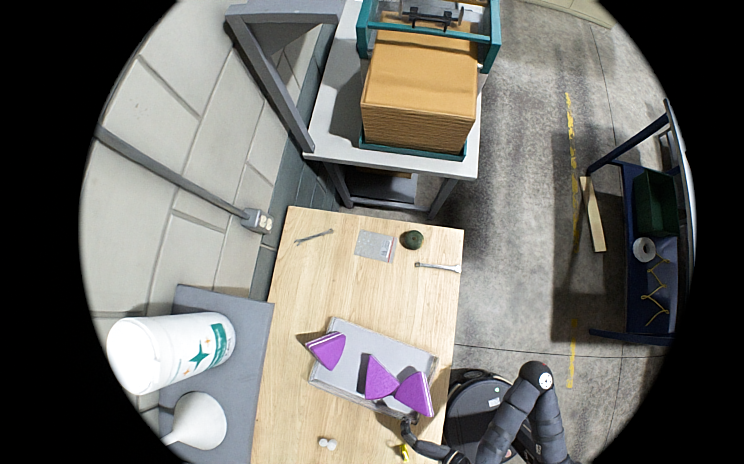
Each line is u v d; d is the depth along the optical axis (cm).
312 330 93.9
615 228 192.9
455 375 172.0
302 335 93.5
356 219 102.6
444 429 142.0
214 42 51.2
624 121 214.5
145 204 42.5
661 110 219.2
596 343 174.6
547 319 179.1
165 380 31.8
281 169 95.8
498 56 228.2
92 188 31.2
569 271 186.2
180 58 43.4
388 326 94.1
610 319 178.1
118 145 33.0
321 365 90.9
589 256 188.4
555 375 170.6
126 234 39.1
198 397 46.0
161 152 44.3
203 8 44.8
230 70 58.9
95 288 33.0
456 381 161.8
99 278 33.9
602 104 218.0
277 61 79.4
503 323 179.0
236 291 76.7
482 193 199.4
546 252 189.4
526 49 230.7
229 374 48.5
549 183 201.1
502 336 177.2
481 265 187.8
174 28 39.4
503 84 221.2
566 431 161.6
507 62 226.8
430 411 78.0
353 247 100.3
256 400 48.4
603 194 199.1
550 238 191.6
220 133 60.1
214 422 44.3
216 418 44.9
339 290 96.9
